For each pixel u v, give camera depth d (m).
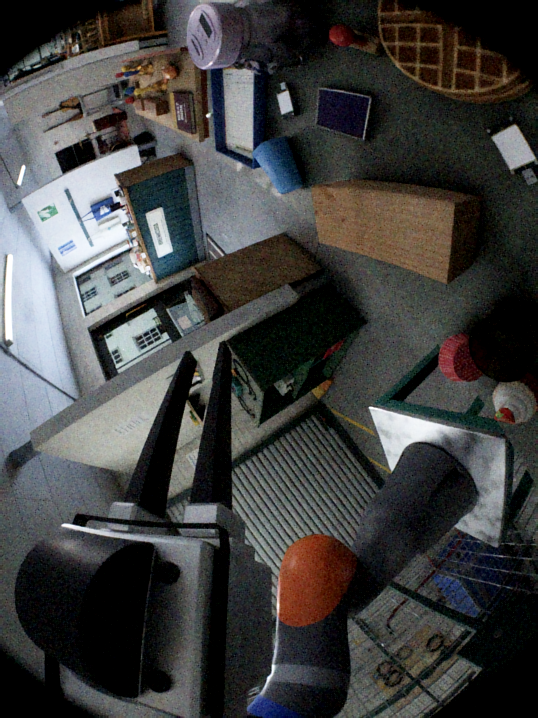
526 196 0.163
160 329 3.759
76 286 3.922
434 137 0.209
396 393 0.679
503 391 0.261
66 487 1.649
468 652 0.270
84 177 2.927
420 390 1.664
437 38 0.098
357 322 1.804
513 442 0.312
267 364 1.623
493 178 0.184
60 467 1.729
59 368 2.721
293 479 2.780
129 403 1.538
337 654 0.261
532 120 0.105
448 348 0.316
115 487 2.534
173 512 2.536
